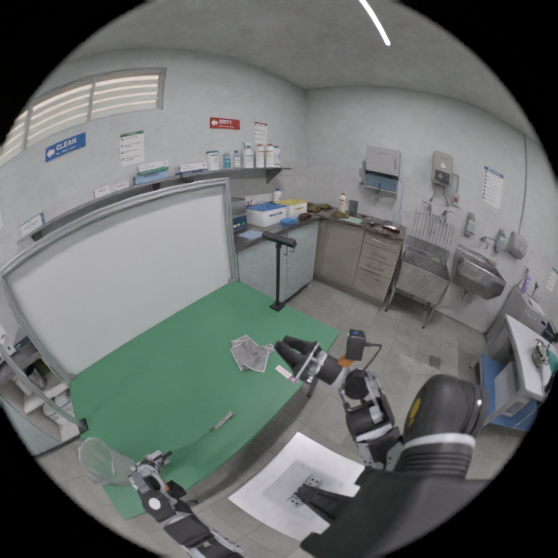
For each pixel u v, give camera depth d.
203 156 1.354
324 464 0.483
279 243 0.803
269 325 0.885
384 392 1.135
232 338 0.812
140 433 0.377
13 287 0.180
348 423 0.277
